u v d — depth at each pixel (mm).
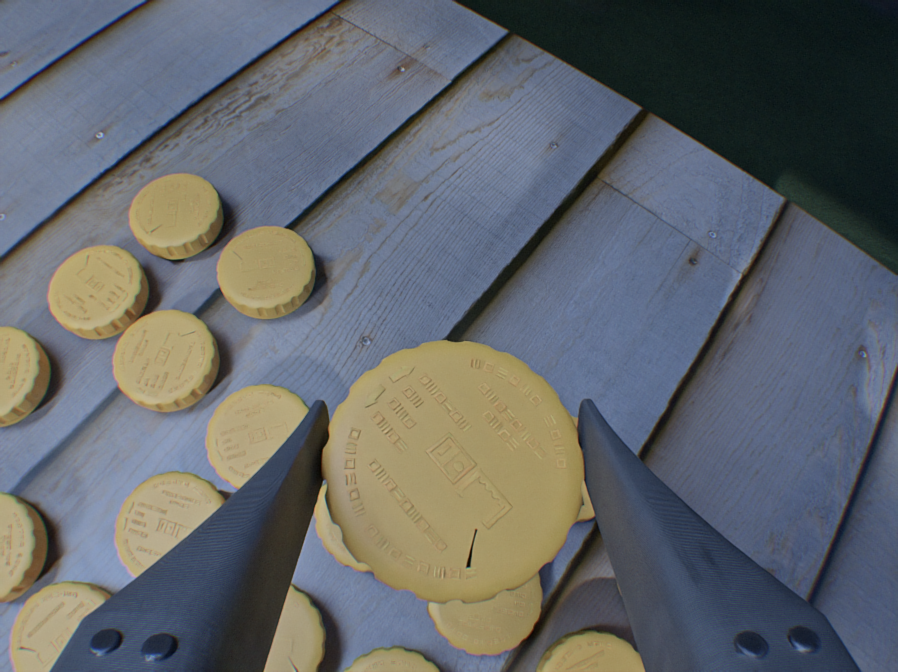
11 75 472
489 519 136
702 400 401
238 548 97
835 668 71
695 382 406
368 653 318
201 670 75
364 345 395
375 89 494
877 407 411
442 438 141
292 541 117
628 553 108
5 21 502
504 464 141
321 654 294
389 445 140
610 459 126
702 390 404
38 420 353
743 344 423
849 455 393
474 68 516
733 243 461
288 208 436
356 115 480
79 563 321
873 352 431
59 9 512
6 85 467
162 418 362
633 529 107
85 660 73
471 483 138
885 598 352
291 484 120
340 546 316
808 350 426
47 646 278
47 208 418
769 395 407
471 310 414
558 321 416
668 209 468
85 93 469
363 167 458
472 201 453
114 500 338
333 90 490
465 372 148
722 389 406
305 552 338
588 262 439
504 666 321
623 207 465
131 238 414
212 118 466
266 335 392
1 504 305
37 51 487
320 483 144
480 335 406
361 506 134
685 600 86
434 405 144
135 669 72
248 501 110
